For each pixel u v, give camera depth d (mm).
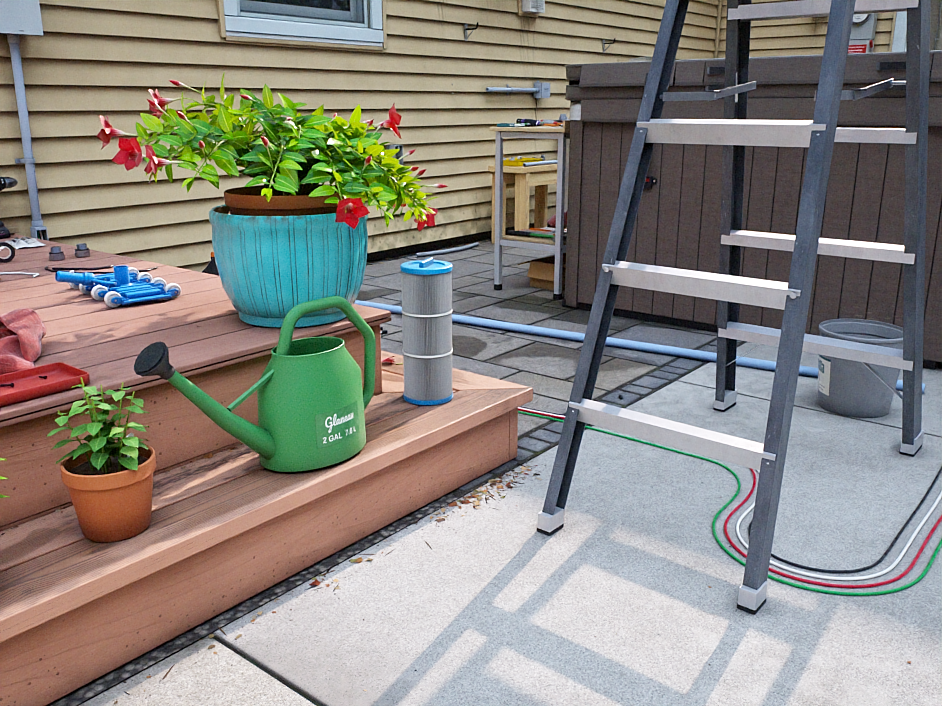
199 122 1798
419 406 2073
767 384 2833
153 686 1367
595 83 3501
